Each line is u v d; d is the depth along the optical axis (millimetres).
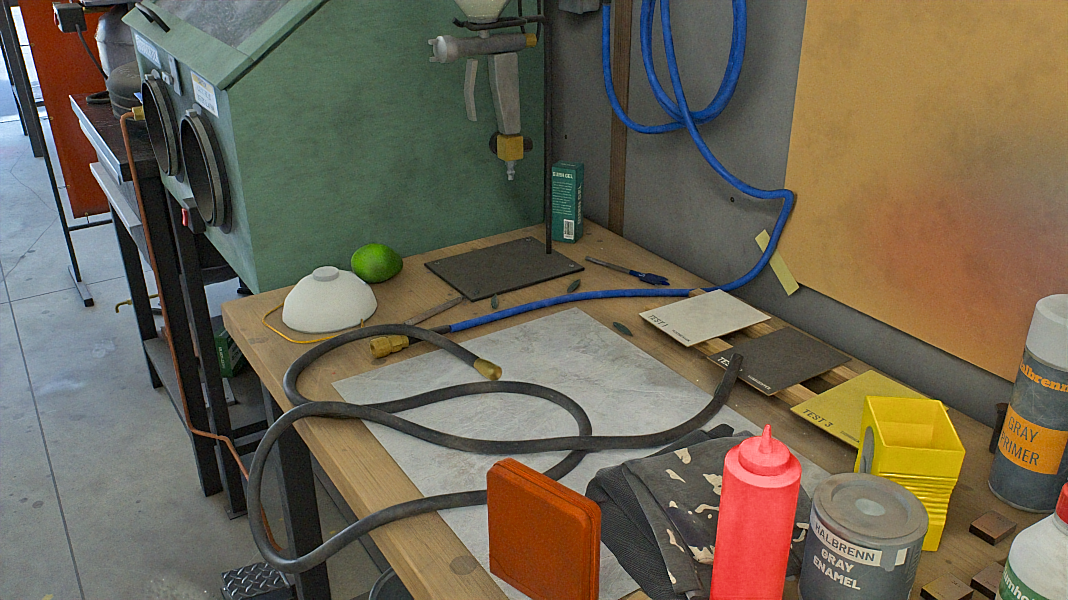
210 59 1252
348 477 887
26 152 4944
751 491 629
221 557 2055
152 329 2642
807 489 861
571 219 1401
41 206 4165
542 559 708
